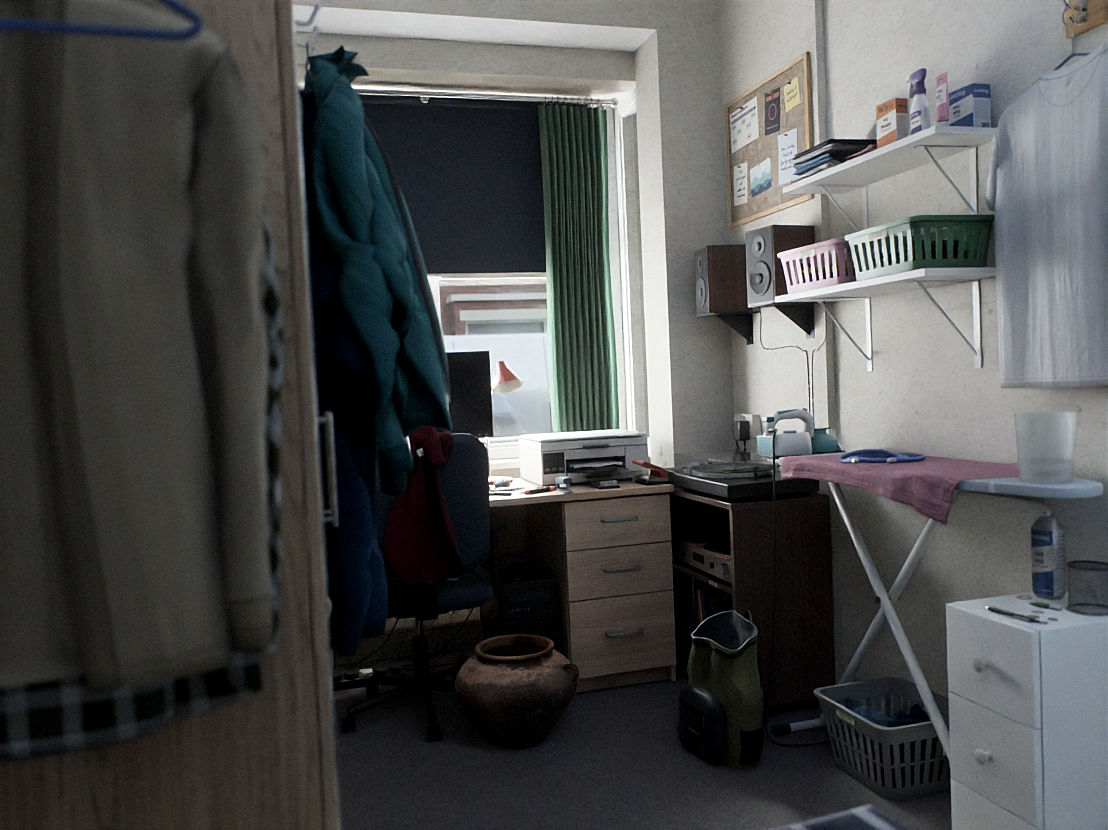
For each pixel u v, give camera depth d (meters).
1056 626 1.828
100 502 0.861
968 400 2.407
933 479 2.062
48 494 0.880
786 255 2.758
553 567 3.346
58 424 0.858
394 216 1.596
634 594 3.270
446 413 1.620
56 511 0.883
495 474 3.922
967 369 2.404
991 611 1.953
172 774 1.040
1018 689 1.844
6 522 0.871
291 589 1.071
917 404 2.604
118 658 0.874
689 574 3.232
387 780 2.630
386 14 3.223
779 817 2.309
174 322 0.872
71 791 1.011
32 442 0.873
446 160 3.763
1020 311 2.140
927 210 2.517
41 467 0.876
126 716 0.949
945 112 2.212
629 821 2.324
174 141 0.867
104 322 0.851
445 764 2.722
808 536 2.958
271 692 1.068
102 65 0.853
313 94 1.660
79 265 0.844
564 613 3.239
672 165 3.517
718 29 3.554
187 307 0.878
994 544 2.346
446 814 2.407
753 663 2.584
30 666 0.886
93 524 0.863
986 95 2.237
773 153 3.204
